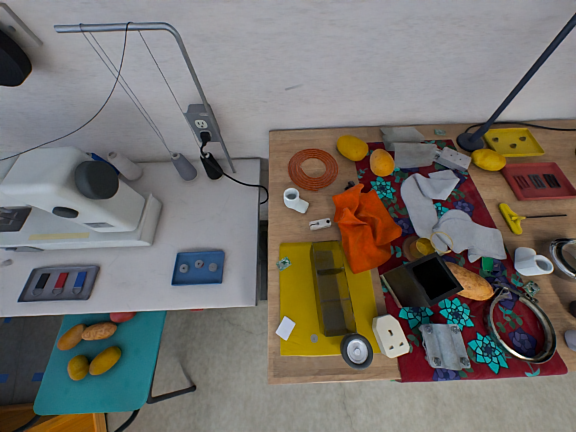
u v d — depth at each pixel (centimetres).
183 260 65.8
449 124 71.3
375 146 67.3
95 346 82.6
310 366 42.5
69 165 43.4
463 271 44.9
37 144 74.1
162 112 64.3
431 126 71.0
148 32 46.0
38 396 76.1
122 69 52.7
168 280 63.6
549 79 59.4
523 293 46.3
